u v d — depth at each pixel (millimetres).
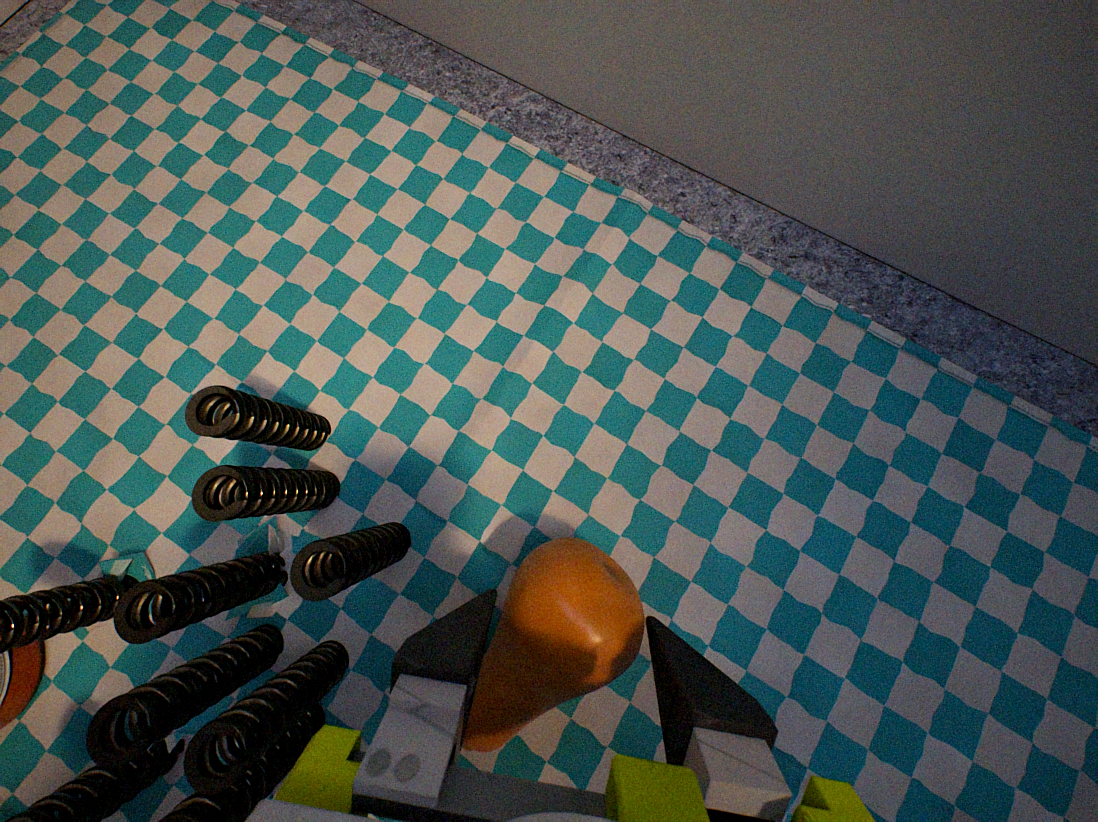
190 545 220
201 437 235
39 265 260
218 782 136
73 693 207
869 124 196
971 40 156
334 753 109
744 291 250
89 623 195
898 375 237
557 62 256
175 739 196
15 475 231
